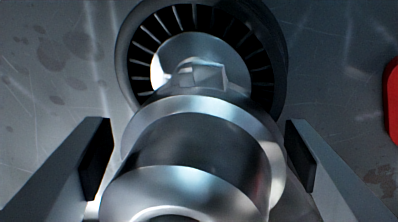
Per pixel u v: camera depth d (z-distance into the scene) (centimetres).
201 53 12.0
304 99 15.8
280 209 14.7
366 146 17.0
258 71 13.3
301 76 15.2
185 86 11.9
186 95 11.5
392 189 18.3
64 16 13.9
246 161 11.1
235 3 11.1
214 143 10.6
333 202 8.9
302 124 12.1
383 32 14.3
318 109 16.0
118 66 12.4
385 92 15.0
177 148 10.0
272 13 13.3
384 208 8.1
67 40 14.4
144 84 13.6
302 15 14.0
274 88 13.0
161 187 9.6
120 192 9.8
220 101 11.6
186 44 11.8
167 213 9.9
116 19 14.0
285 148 12.6
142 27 11.7
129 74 12.7
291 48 14.6
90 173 8.7
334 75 15.2
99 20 14.0
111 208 10.2
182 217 10.1
